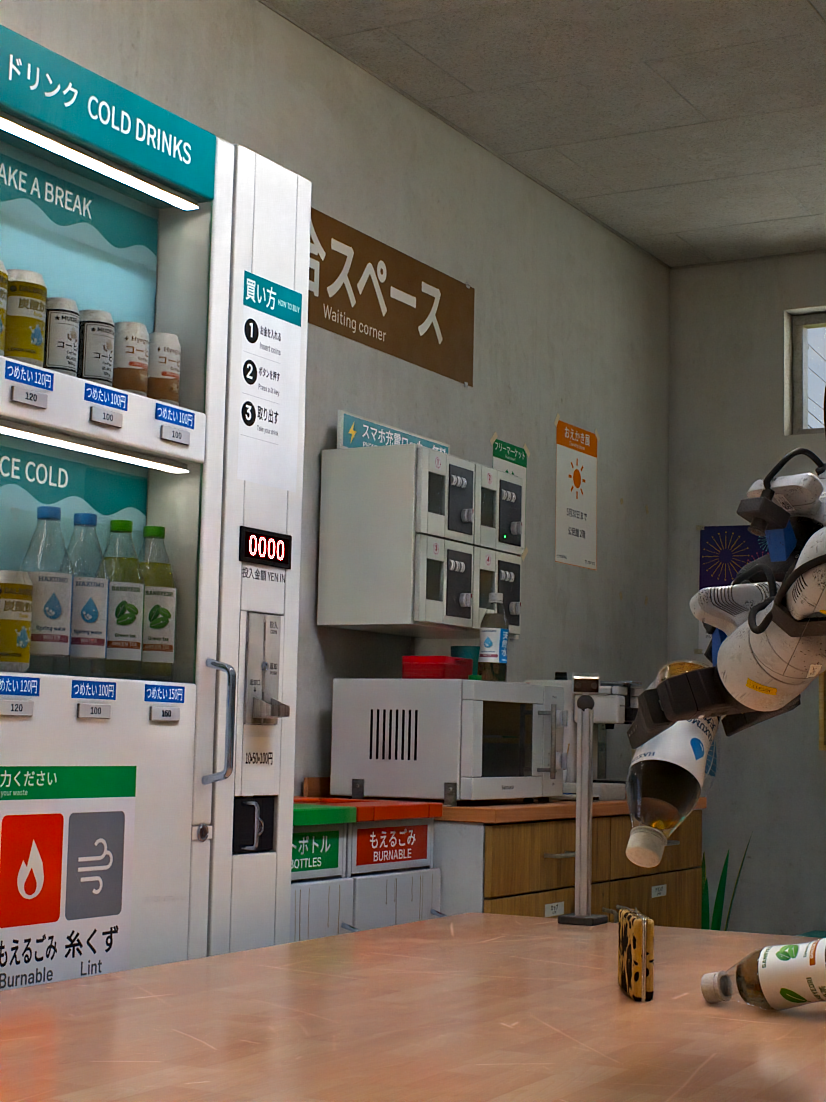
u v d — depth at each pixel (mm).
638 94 4388
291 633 2570
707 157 4849
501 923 2700
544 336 5087
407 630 4069
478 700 3744
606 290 5497
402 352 4356
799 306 5745
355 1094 1387
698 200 5236
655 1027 1745
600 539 5389
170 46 3569
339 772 3866
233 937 2419
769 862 5600
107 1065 1481
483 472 4125
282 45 3932
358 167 4204
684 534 5861
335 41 4095
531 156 4877
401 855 3534
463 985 2014
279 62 3919
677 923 4538
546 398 5084
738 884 5643
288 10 3923
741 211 5334
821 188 5093
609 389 5491
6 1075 1426
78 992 1888
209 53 3687
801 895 5537
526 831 3785
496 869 3657
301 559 3931
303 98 4001
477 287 4727
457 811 3683
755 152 4797
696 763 1562
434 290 4512
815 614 1382
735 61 4157
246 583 2475
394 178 4354
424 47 4119
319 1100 1361
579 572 5245
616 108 4489
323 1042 1619
